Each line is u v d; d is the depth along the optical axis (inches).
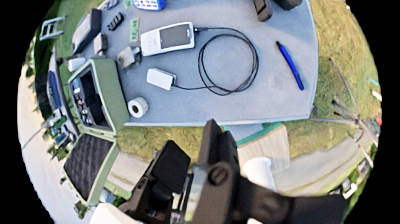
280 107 9.07
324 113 27.55
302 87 7.21
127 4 6.17
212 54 8.18
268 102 9.11
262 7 4.49
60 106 9.40
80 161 7.42
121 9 6.47
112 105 9.33
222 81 9.07
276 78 7.99
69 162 6.98
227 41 7.48
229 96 9.56
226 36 7.30
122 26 7.54
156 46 7.35
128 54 7.92
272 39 6.56
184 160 3.56
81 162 7.37
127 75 10.13
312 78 6.89
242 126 26.20
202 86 9.55
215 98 9.86
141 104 10.35
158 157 2.83
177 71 9.27
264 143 13.31
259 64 7.82
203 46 7.77
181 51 8.41
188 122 11.55
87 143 9.65
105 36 7.83
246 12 5.95
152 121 12.33
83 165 7.02
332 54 15.81
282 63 7.26
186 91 10.00
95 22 6.23
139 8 6.27
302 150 38.17
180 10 6.65
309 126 32.04
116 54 9.12
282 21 5.45
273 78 8.06
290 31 5.66
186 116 11.22
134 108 10.98
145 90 10.62
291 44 6.22
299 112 8.80
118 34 7.99
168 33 6.80
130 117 12.77
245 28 6.68
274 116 9.60
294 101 8.46
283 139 12.55
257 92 8.92
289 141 36.99
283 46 6.24
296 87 7.82
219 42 7.63
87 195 4.42
